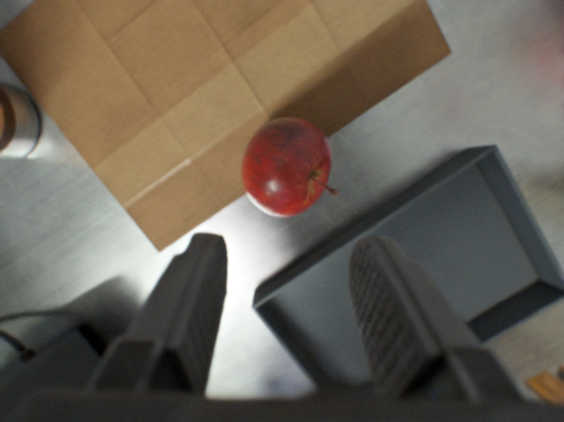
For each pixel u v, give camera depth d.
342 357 0.259
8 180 0.227
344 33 0.204
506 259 0.240
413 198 0.204
